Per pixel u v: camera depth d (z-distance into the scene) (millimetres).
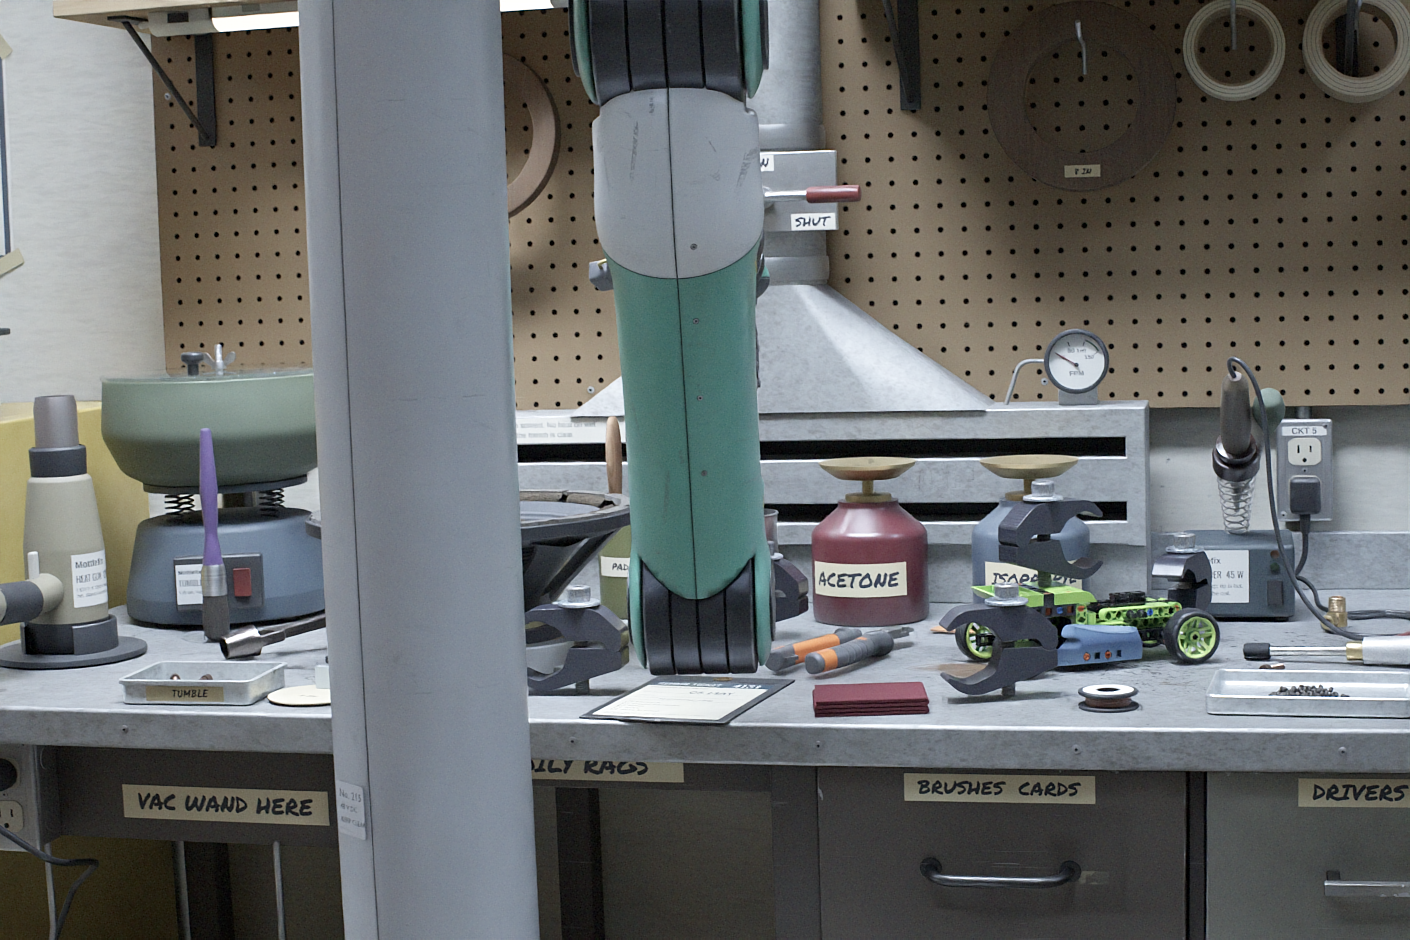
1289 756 1648
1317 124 2254
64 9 2293
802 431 2293
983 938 1747
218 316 2550
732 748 1745
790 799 1786
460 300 1275
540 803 2557
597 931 2461
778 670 1929
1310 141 2257
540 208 2449
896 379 2265
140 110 2579
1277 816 1685
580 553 2080
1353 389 2274
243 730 1839
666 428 1496
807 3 2265
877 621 2158
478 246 1281
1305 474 2278
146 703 1881
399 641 1283
